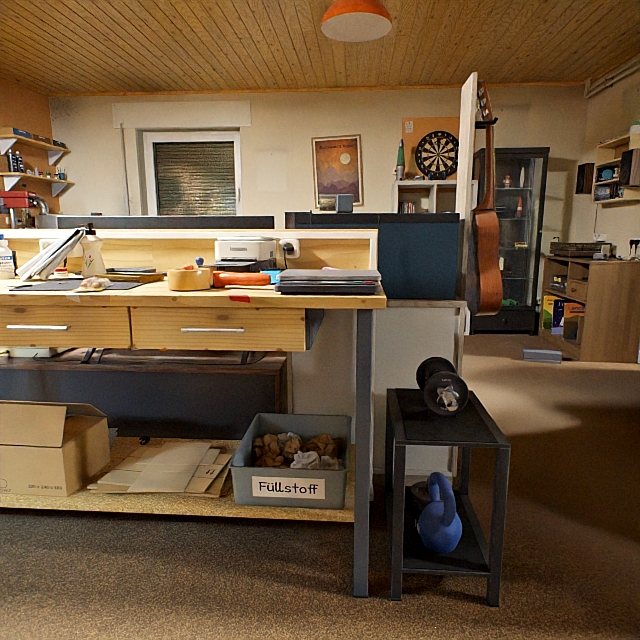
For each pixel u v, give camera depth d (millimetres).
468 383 3166
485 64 4032
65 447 1423
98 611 1270
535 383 3166
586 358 3682
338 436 1737
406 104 4660
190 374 1864
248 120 4778
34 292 1203
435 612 1265
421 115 4668
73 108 4908
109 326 1209
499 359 3759
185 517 1685
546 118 4588
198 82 4507
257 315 1175
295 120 4765
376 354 1793
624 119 3909
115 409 1916
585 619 1243
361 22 2448
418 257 1749
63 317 1214
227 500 1419
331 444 1624
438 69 4154
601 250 3740
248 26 3280
